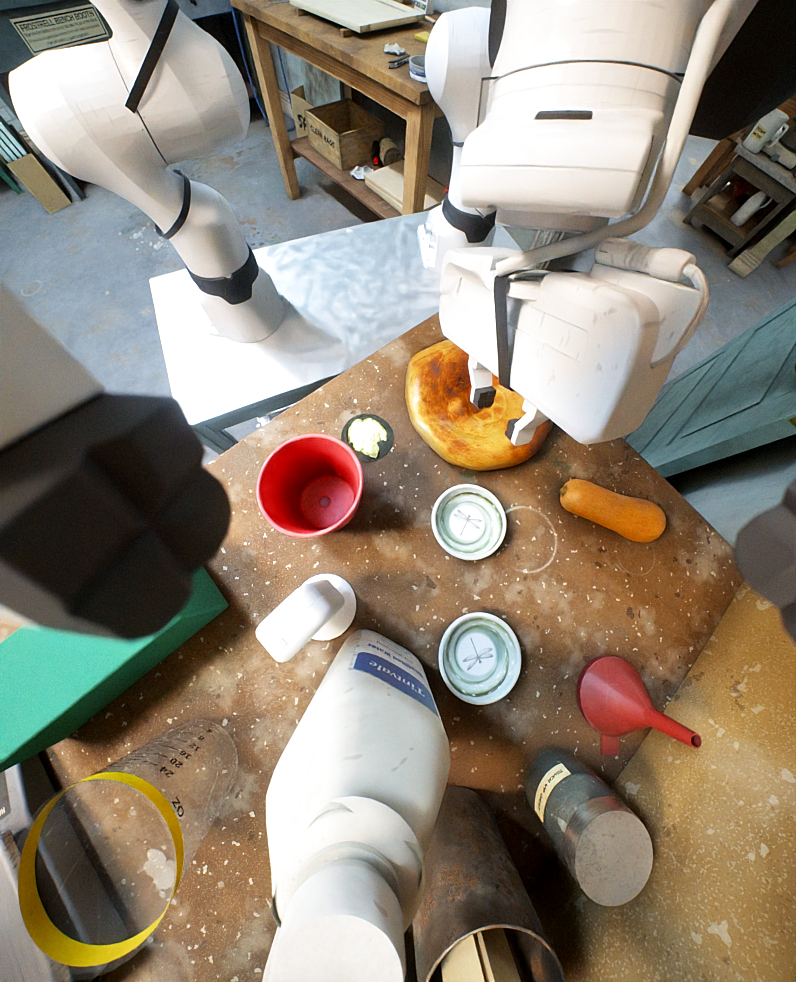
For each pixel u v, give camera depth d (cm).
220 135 32.3
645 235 204.4
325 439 30.3
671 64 9.2
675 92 10.0
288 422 40.6
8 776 23.9
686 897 19.1
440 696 32.1
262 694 30.9
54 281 153.3
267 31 111.2
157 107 27.5
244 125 33.0
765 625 31.6
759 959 14.8
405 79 84.9
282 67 186.0
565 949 21.1
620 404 13.6
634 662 34.6
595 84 9.6
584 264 187.3
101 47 24.3
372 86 97.4
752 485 58.5
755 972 14.6
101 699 26.1
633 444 106.0
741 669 30.0
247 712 30.2
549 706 32.5
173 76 26.3
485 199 10.4
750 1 10.5
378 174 146.3
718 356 112.3
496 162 9.4
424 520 38.0
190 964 22.9
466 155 9.8
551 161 8.8
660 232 207.7
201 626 31.4
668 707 32.9
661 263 11.0
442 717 31.5
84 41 128.9
